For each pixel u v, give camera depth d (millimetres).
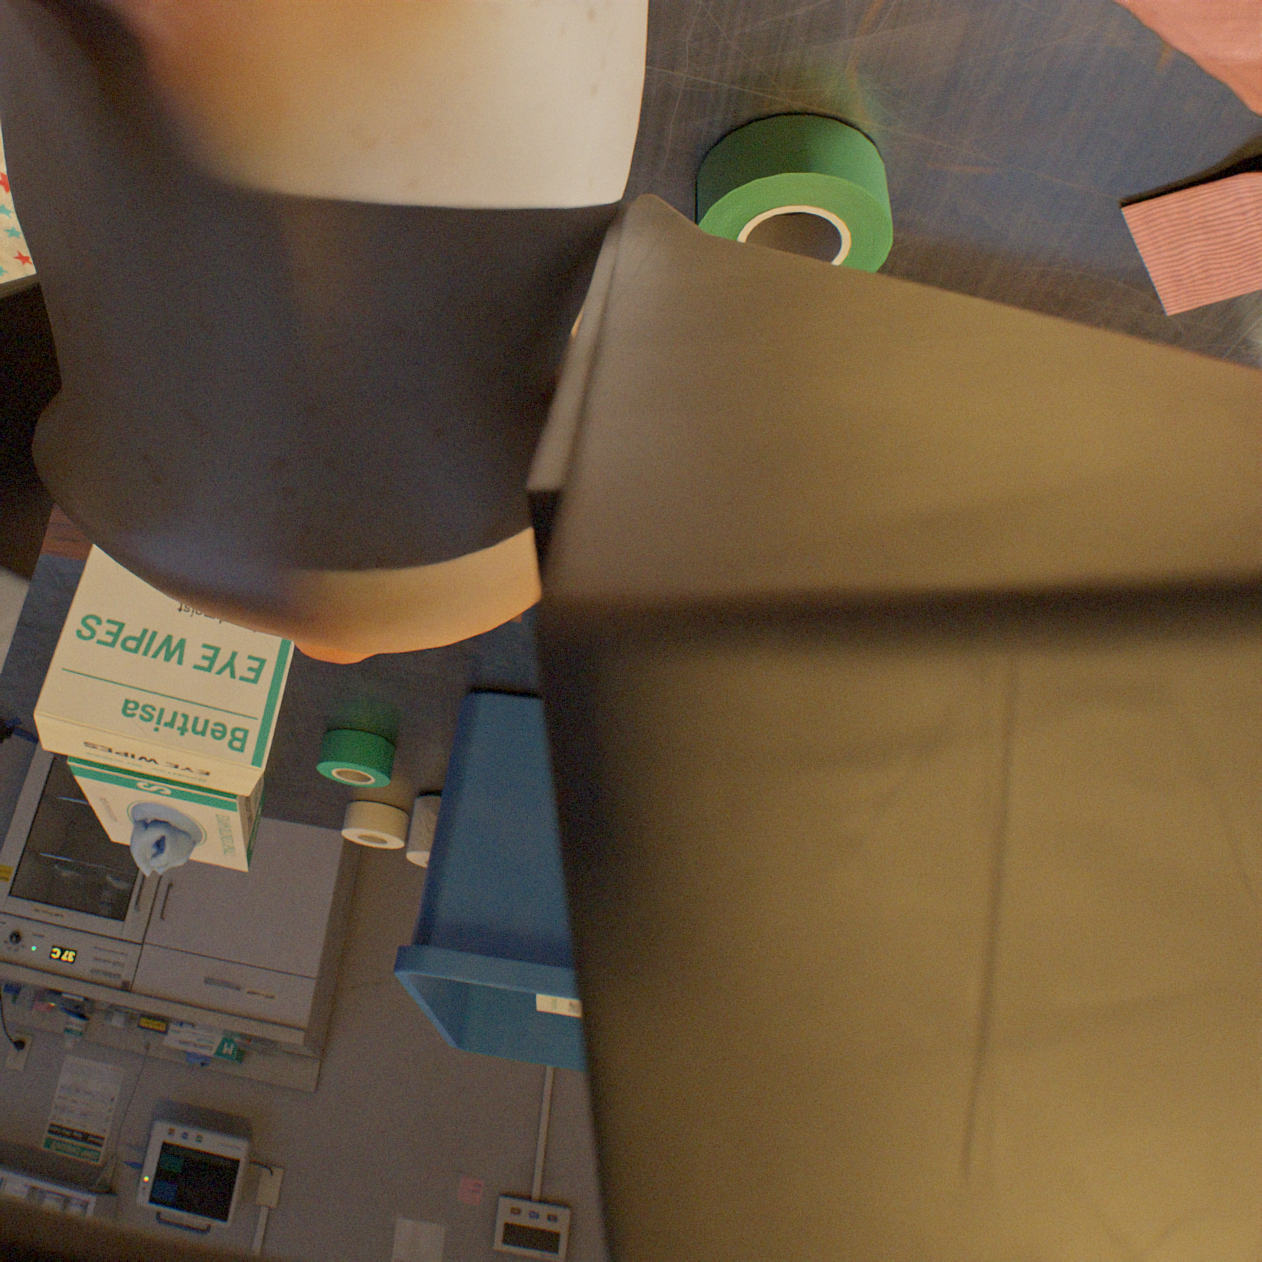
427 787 886
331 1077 3516
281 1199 3313
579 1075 3453
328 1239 3236
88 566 505
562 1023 891
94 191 73
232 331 75
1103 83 282
